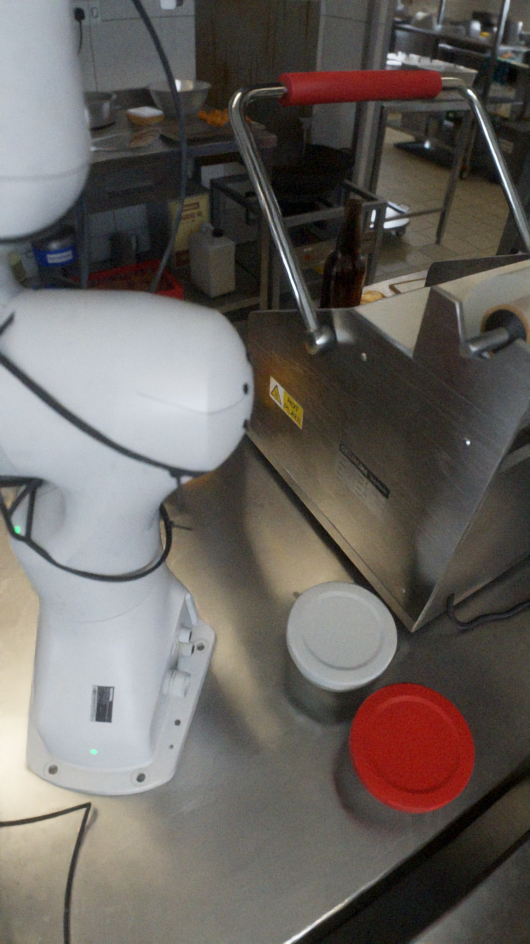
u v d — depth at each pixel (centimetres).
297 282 46.8
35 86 17.6
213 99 234.2
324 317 48.1
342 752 48.1
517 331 34.3
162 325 26.6
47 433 26.4
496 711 51.0
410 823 43.9
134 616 42.7
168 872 40.6
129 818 43.3
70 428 26.2
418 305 45.8
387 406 44.8
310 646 48.5
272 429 66.9
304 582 60.5
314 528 65.9
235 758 47.3
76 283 31.0
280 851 42.2
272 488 70.2
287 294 277.9
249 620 57.0
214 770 46.5
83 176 22.1
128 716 42.7
